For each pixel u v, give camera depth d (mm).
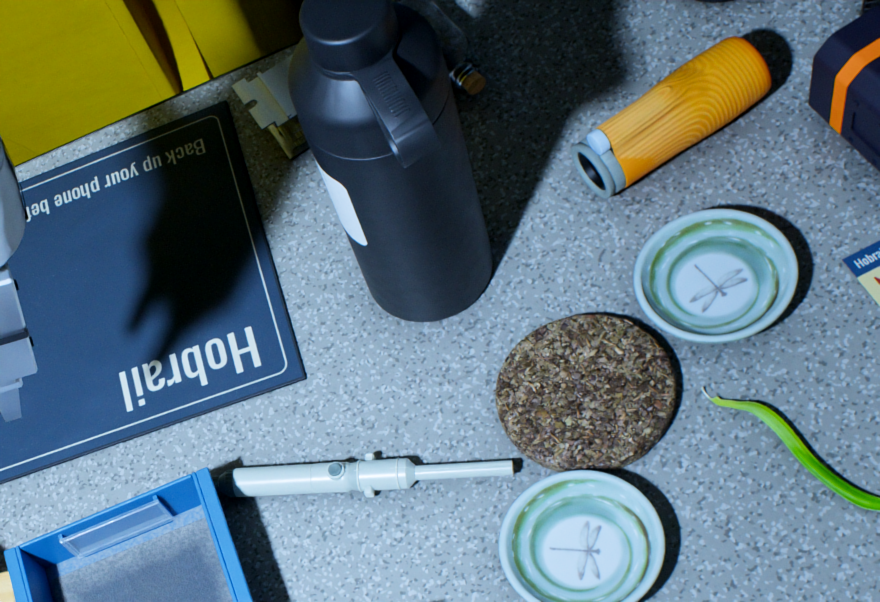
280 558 960
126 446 1036
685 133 938
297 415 997
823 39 967
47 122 1441
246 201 1078
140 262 1091
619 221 968
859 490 841
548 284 968
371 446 968
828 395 874
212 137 1113
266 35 1494
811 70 961
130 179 1125
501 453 934
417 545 930
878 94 864
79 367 1073
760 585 846
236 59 1381
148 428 1031
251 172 1091
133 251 1097
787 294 884
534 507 897
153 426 1031
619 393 907
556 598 873
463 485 934
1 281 726
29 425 1069
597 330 929
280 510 973
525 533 895
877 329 879
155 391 1041
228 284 1055
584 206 981
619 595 859
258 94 1062
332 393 994
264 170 1087
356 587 933
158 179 1116
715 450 886
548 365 931
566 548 886
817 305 898
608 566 873
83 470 1041
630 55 1014
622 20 1028
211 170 1101
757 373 895
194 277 1068
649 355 910
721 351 908
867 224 907
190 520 990
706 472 882
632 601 845
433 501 937
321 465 955
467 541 919
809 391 879
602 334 927
